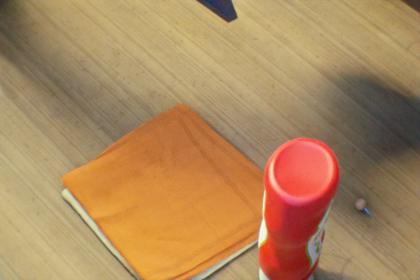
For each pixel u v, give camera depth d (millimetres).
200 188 845
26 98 917
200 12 995
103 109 910
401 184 862
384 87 936
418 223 836
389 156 882
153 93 924
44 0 1003
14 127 895
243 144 887
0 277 793
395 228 832
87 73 939
